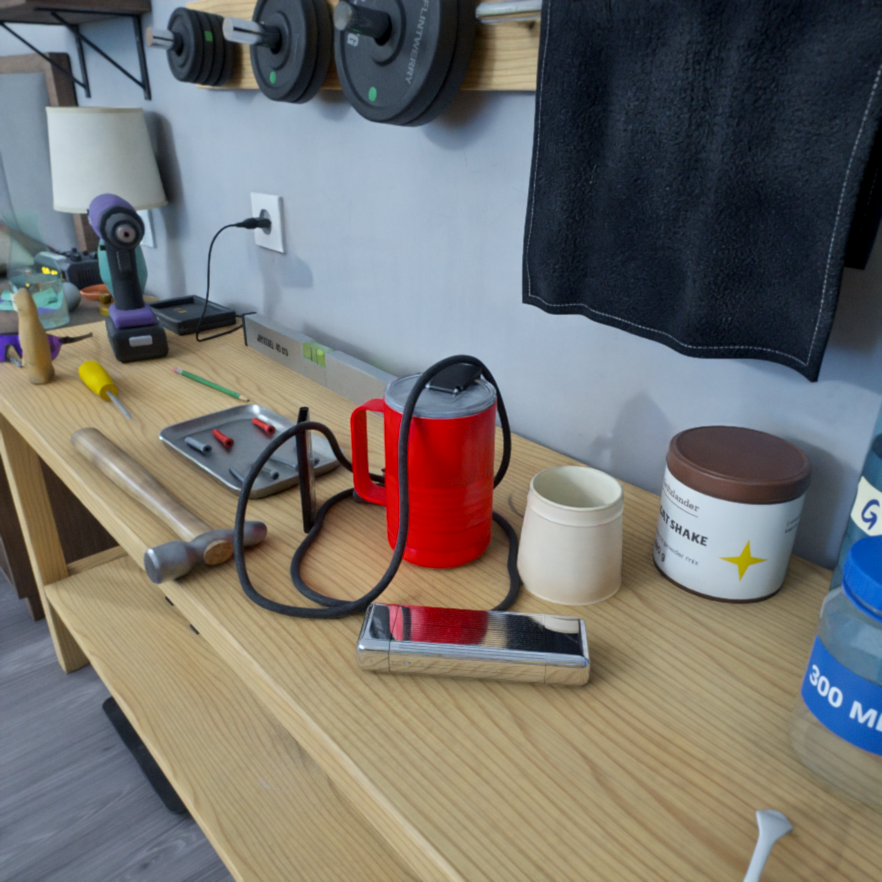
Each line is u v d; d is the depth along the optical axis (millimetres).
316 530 657
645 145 547
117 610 1227
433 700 485
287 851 841
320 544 650
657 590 593
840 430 603
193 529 630
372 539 658
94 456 761
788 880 375
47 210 1807
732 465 557
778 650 530
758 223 505
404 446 545
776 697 489
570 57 567
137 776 1170
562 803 415
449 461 567
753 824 404
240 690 1066
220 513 696
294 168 1087
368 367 917
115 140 1285
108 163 1288
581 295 640
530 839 395
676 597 585
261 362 1082
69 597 1258
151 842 1068
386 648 496
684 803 416
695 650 529
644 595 587
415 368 1005
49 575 1288
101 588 1281
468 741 454
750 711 478
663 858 386
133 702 1044
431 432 557
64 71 1547
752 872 352
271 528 673
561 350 802
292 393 972
